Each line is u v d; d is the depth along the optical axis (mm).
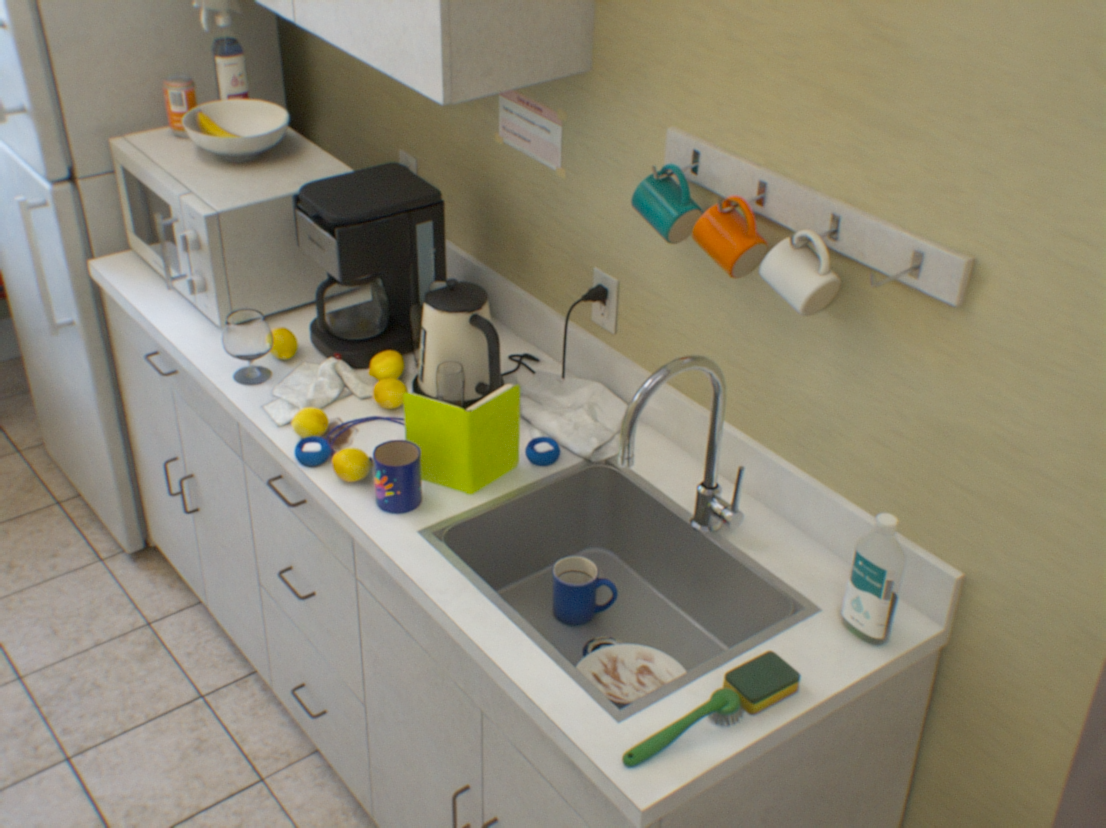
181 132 2918
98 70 2898
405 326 2707
